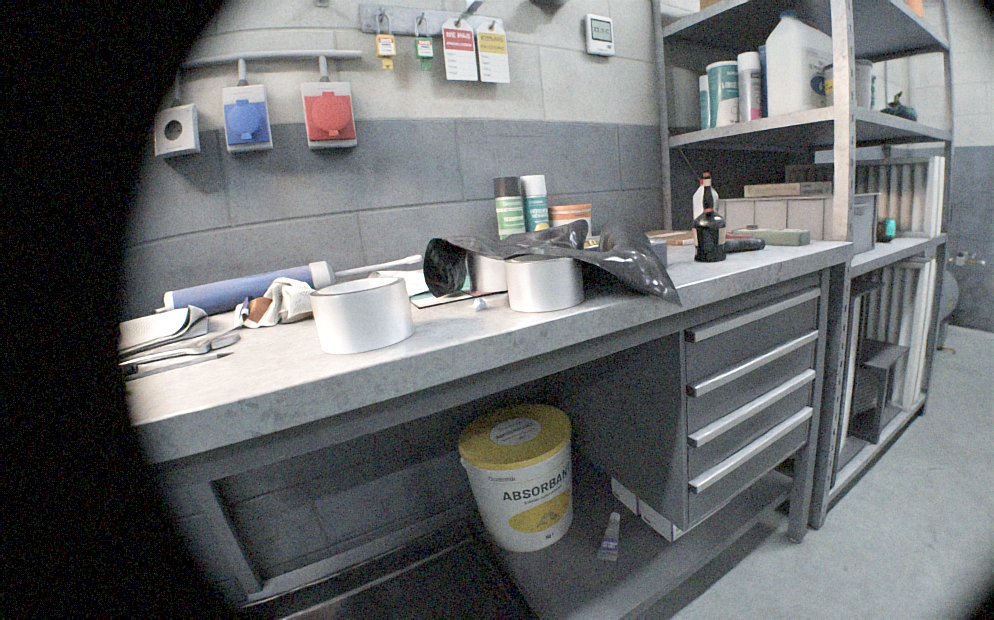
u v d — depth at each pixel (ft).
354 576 2.807
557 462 3.121
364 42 2.787
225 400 1.040
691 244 3.526
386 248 3.136
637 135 4.342
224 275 2.534
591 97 3.954
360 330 1.359
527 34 3.483
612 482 3.763
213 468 1.137
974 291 8.269
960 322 8.614
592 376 3.131
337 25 2.660
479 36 3.168
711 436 2.501
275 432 1.241
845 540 3.660
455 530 3.259
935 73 7.921
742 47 4.832
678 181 4.783
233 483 2.703
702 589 3.357
